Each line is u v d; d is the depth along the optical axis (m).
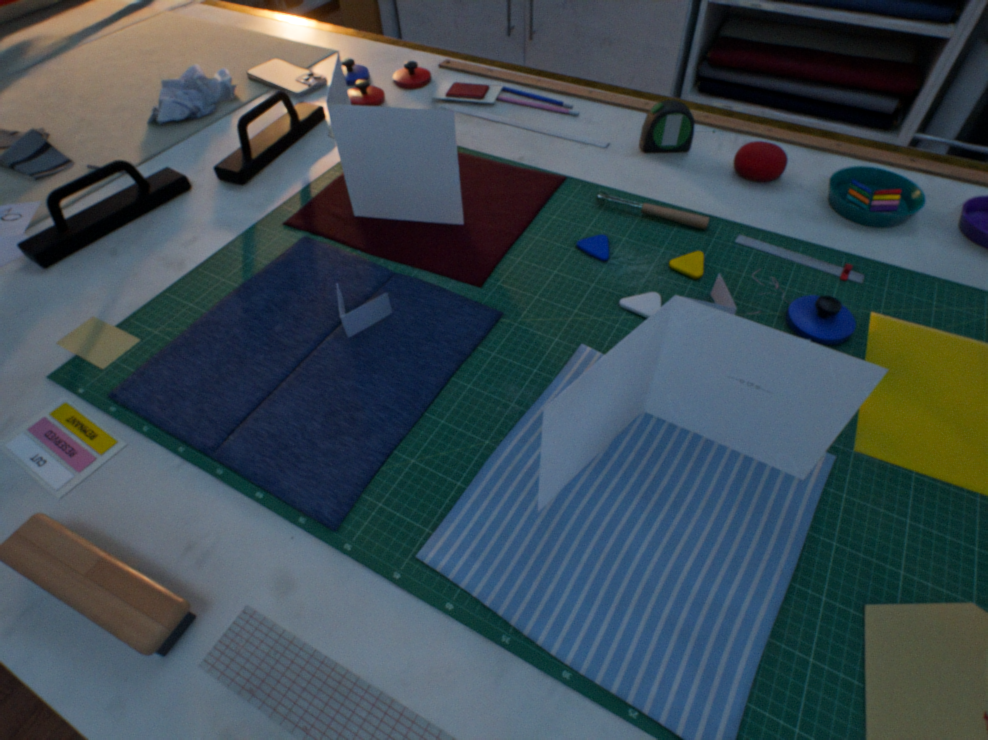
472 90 0.980
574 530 0.477
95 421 0.564
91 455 0.538
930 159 0.832
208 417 0.559
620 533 0.474
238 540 0.482
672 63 1.999
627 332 0.622
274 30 1.207
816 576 0.450
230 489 0.513
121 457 0.537
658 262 0.696
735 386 0.469
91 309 0.668
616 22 1.997
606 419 0.485
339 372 0.592
